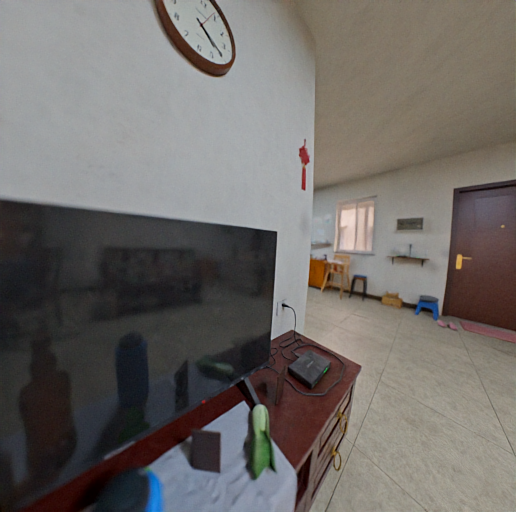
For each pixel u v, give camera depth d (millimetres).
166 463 315
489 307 1893
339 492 525
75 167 349
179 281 365
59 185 334
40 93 299
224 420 421
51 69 305
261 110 727
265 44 713
